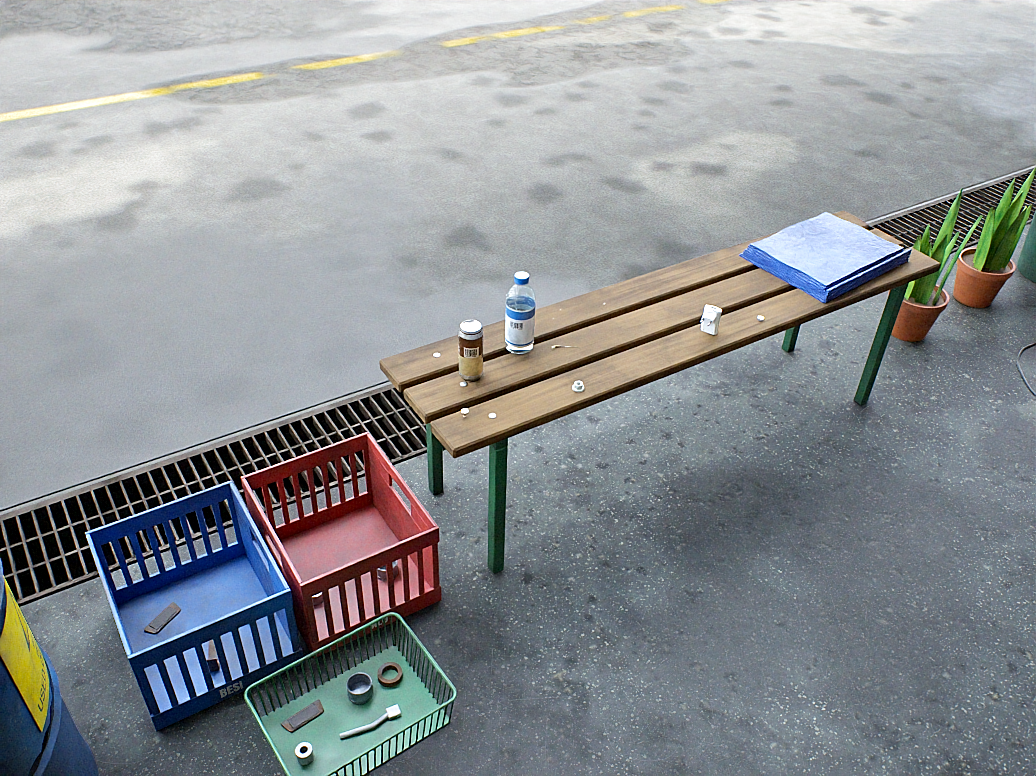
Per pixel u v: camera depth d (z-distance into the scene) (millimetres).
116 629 2000
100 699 1867
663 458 2491
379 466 2157
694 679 1950
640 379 2029
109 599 1768
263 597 2071
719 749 1826
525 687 1921
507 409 1927
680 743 1833
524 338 2052
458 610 2071
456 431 1867
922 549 2263
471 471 2426
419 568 1984
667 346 2125
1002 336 3010
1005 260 3081
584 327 2207
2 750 1342
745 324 2207
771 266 2396
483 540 2238
